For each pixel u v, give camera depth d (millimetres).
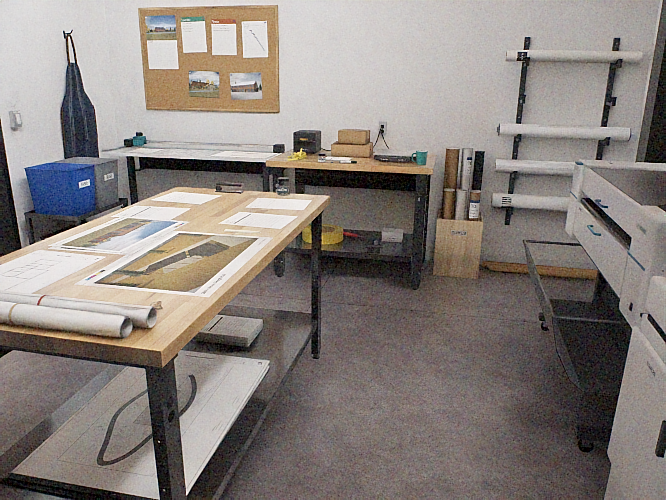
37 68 4003
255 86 4601
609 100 3961
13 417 2504
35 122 4030
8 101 3766
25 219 3889
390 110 4433
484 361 3061
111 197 4222
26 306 1341
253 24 4451
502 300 3899
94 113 4594
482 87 4230
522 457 2287
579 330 2889
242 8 4432
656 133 3199
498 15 4055
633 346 1683
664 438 1360
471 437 2413
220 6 4460
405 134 4464
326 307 3748
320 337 3069
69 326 1302
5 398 2649
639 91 3999
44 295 1405
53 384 2777
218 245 2013
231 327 2753
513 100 4209
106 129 4870
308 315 3022
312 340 3015
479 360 3072
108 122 4890
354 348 3192
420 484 2131
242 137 4775
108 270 1746
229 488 2098
